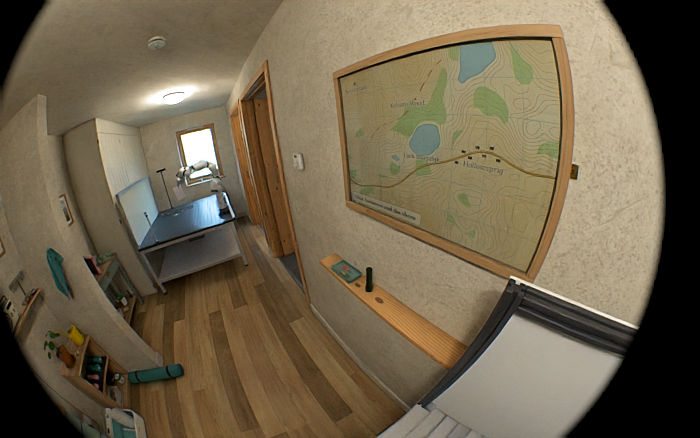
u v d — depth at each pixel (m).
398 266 0.599
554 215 0.186
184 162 3.359
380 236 0.641
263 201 2.350
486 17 0.183
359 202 0.674
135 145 2.352
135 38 0.516
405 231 0.513
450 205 0.387
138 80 0.994
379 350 0.853
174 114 2.727
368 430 0.656
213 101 2.730
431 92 0.345
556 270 0.190
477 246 0.344
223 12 0.662
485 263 0.323
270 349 1.347
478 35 0.206
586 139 0.116
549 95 0.151
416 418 0.333
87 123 1.071
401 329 0.516
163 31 0.600
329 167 0.796
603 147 0.087
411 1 0.284
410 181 0.468
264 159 2.186
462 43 0.243
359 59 0.486
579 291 0.133
